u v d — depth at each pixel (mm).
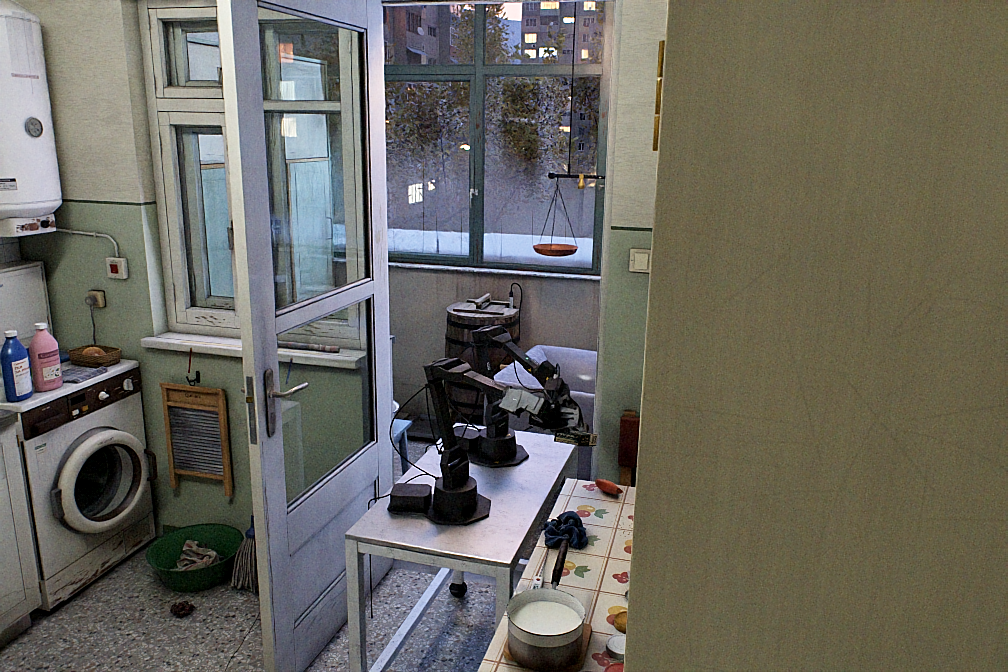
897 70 286
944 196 292
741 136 305
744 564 348
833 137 297
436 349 4936
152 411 3381
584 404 3359
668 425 342
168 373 3309
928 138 288
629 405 2797
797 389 323
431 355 4955
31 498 2841
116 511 3171
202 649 2796
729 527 345
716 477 341
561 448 2755
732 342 326
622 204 2633
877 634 339
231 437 3302
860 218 301
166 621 2949
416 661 2754
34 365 2859
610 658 1643
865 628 340
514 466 2601
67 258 3305
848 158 297
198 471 3336
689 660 367
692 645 364
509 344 2563
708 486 343
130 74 3028
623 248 2667
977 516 316
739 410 332
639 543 359
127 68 3010
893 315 306
